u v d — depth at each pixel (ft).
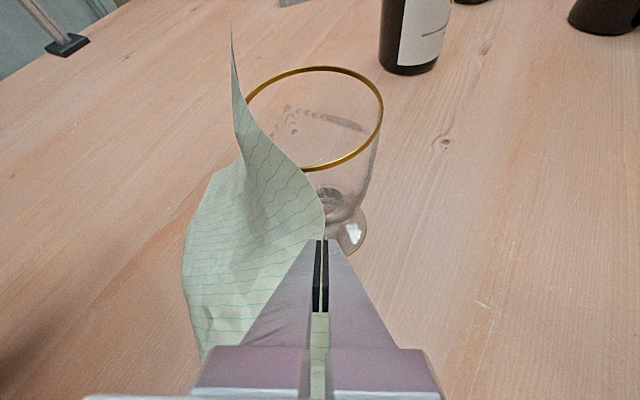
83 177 1.089
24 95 1.486
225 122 1.161
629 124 0.905
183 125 1.185
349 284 0.251
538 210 0.786
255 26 1.580
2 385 0.713
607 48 1.114
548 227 0.757
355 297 0.231
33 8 1.512
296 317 0.206
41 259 0.906
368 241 0.799
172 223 0.919
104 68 1.536
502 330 0.642
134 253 0.875
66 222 0.977
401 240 0.789
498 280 0.700
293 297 0.230
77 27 4.257
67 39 1.679
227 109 1.206
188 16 1.762
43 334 0.771
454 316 0.669
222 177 0.925
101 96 1.387
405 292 0.713
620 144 0.869
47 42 4.020
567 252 0.716
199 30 1.639
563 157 0.869
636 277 0.666
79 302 0.809
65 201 1.032
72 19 4.174
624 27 1.109
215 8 1.776
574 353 0.603
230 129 1.134
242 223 0.641
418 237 0.787
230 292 0.517
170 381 0.670
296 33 1.481
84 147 1.188
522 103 1.012
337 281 0.255
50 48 1.669
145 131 1.195
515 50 1.179
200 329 0.559
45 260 0.902
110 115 1.290
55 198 1.047
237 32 1.568
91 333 0.756
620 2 1.052
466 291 0.696
